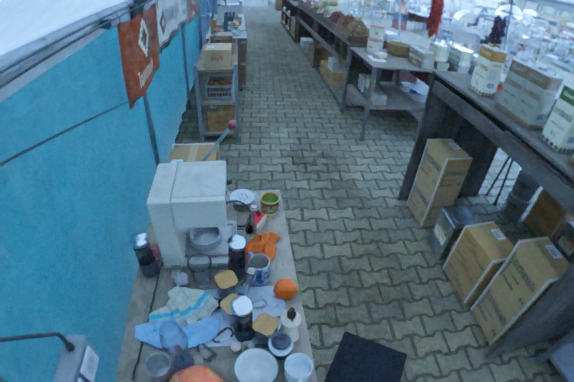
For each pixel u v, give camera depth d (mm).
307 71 5968
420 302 2093
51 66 1040
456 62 3512
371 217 2789
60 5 712
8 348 752
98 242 1502
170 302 1108
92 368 794
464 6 15137
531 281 1510
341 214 2804
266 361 978
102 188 1623
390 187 3155
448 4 15010
